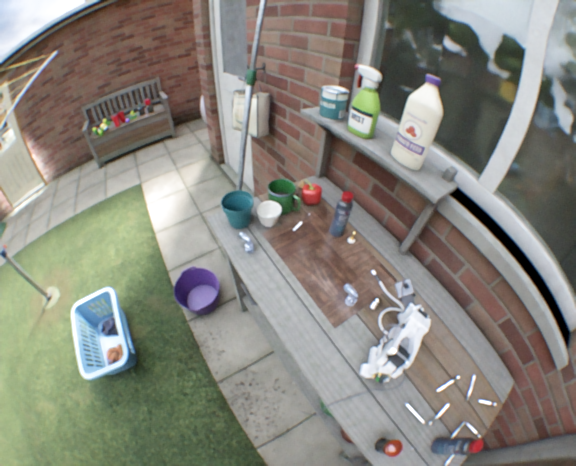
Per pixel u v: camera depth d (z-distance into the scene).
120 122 2.527
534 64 0.154
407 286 0.521
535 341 0.371
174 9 1.894
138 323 1.419
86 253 1.760
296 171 1.248
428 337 0.583
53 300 1.440
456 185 0.502
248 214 0.778
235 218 0.766
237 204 0.836
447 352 0.548
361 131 0.596
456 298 0.662
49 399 0.931
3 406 0.609
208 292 1.589
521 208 1.191
